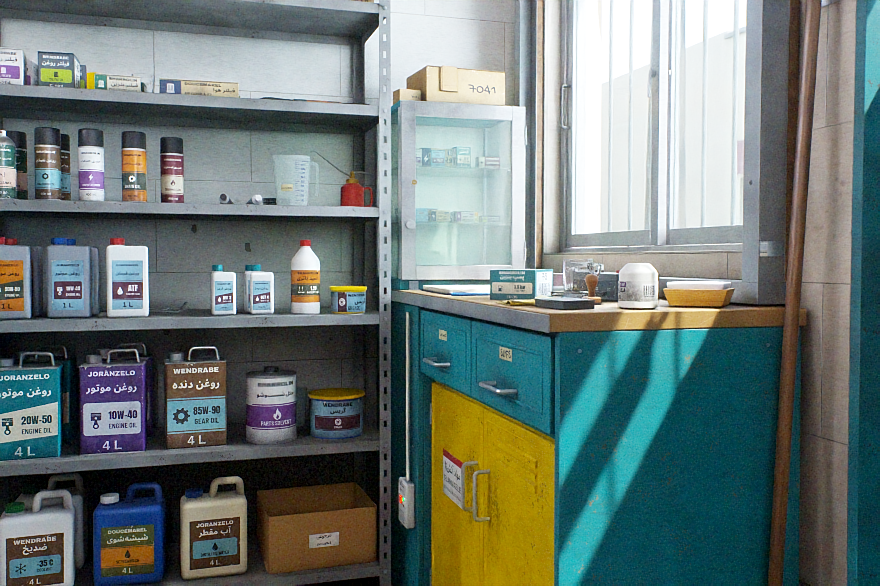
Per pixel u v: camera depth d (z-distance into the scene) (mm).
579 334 1521
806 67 1582
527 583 1733
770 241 1733
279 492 2771
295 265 2505
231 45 2774
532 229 2920
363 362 2912
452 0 2989
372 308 2938
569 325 1514
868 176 1541
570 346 1516
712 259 1974
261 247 2821
